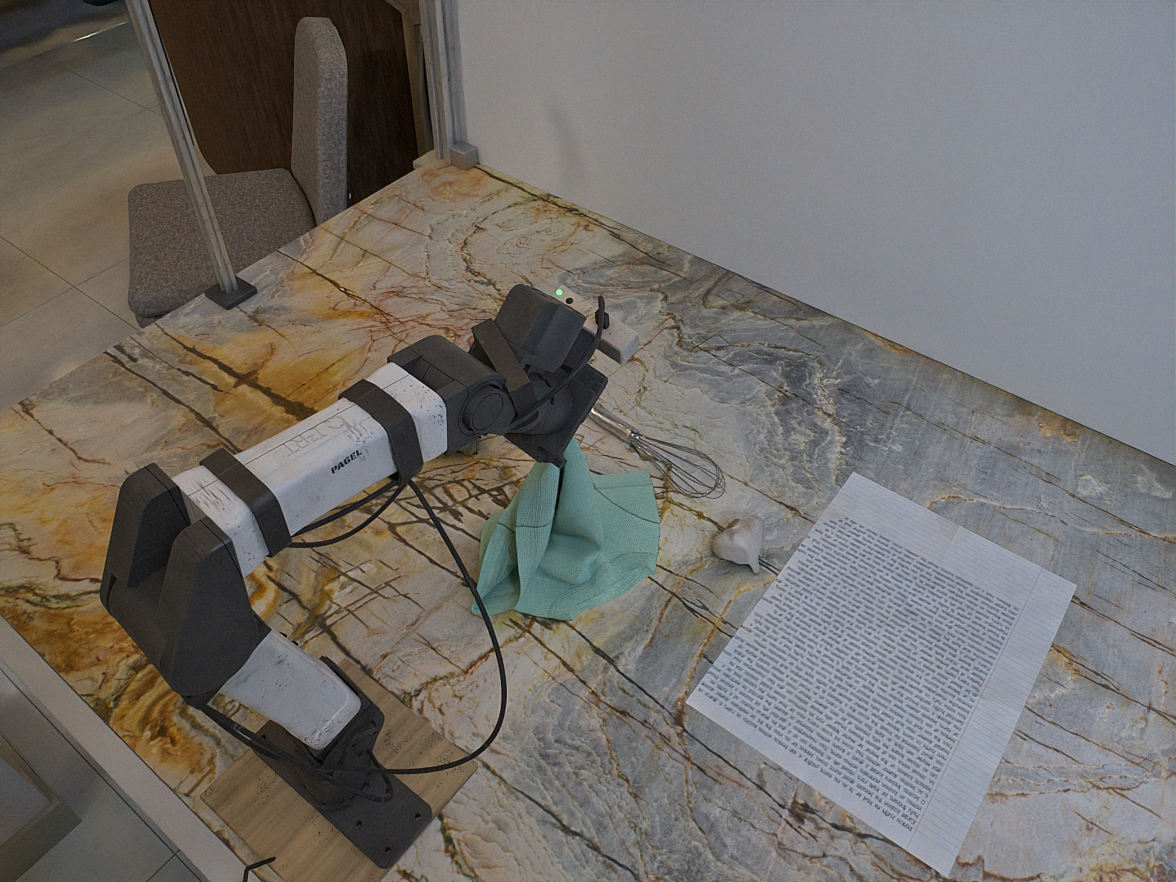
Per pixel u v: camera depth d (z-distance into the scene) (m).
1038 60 1.012
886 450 1.210
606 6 1.330
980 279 1.216
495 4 1.459
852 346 1.357
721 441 1.217
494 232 1.554
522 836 0.856
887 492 1.158
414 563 1.074
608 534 1.104
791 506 1.141
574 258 1.504
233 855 0.843
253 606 1.029
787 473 1.179
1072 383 1.220
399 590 1.047
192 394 1.269
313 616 1.021
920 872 0.836
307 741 0.739
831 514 1.132
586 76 1.431
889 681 0.973
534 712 0.944
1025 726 0.938
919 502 1.147
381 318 1.389
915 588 1.056
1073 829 0.864
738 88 1.274
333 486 0.600
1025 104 1.049
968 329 1.272
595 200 1.581
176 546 0.520
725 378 1.304
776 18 1.178
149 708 0.941
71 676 0.965
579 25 1.380
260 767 0.888
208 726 0.928
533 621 1.021
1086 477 1.180
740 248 1.443
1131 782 0.897
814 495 1.154
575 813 0.872
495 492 1.151
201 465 0.569
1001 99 1.062
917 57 1.095
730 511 1.134
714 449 1.207
